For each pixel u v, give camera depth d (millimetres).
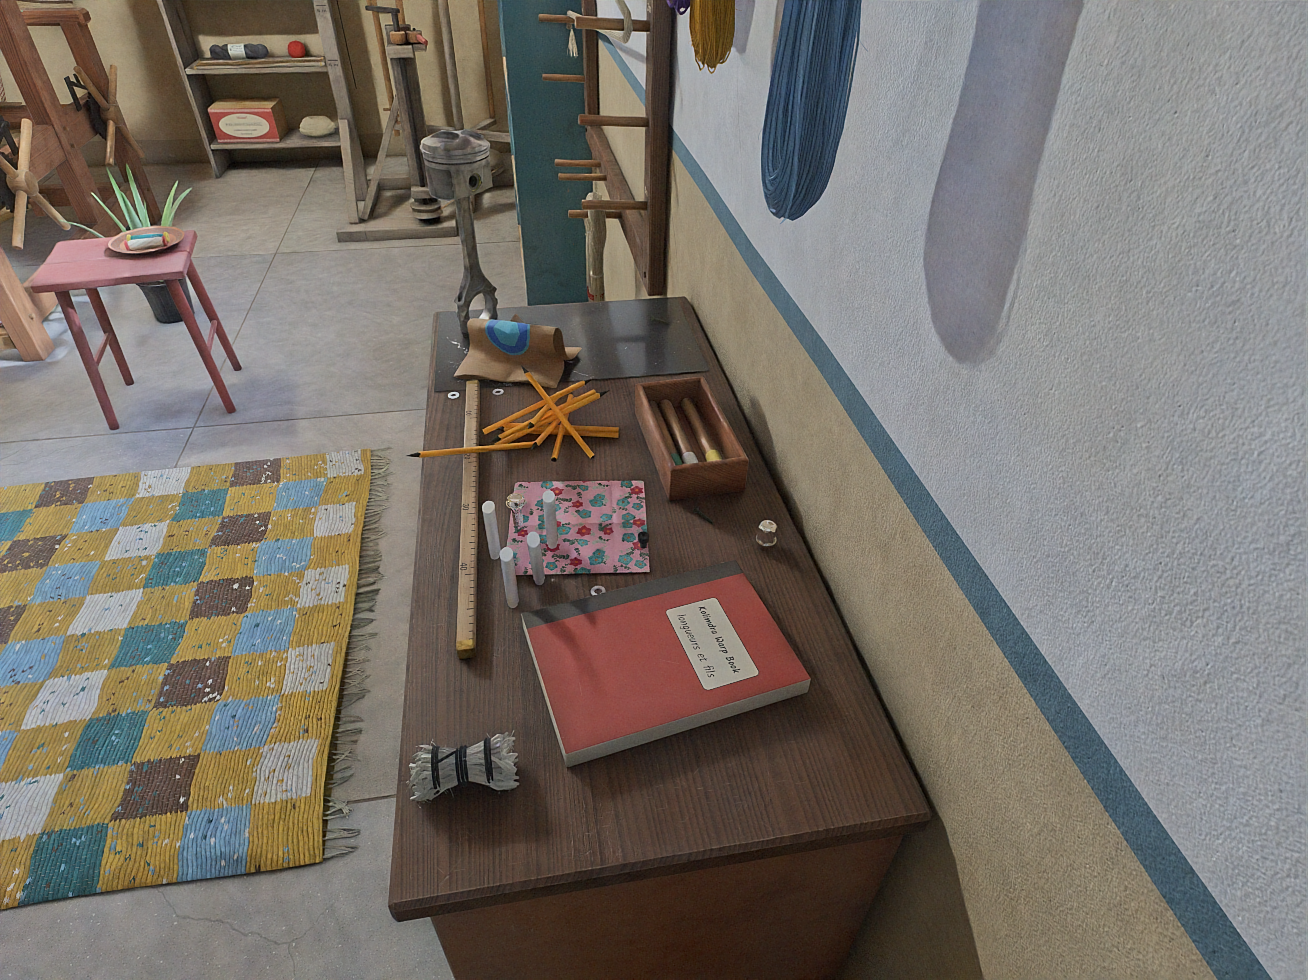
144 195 3417
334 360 2619
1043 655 503
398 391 2480
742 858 639
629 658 745
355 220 3405
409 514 2028
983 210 519
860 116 680
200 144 4118
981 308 533
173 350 2650
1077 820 485
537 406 1062
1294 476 325
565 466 1010
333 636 1704
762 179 617
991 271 518
